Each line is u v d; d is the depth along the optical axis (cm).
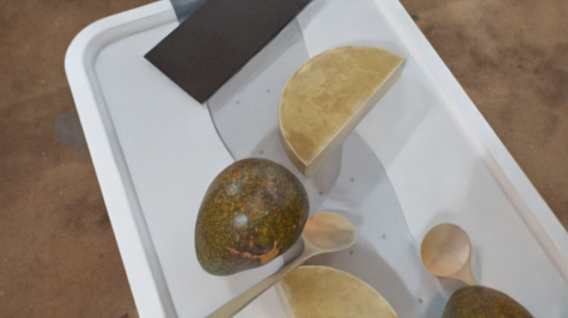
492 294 29.9
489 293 30.1
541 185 66.8
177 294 33.8
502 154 39.0
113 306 57.6
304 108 38.0
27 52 74.1
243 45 42.9
